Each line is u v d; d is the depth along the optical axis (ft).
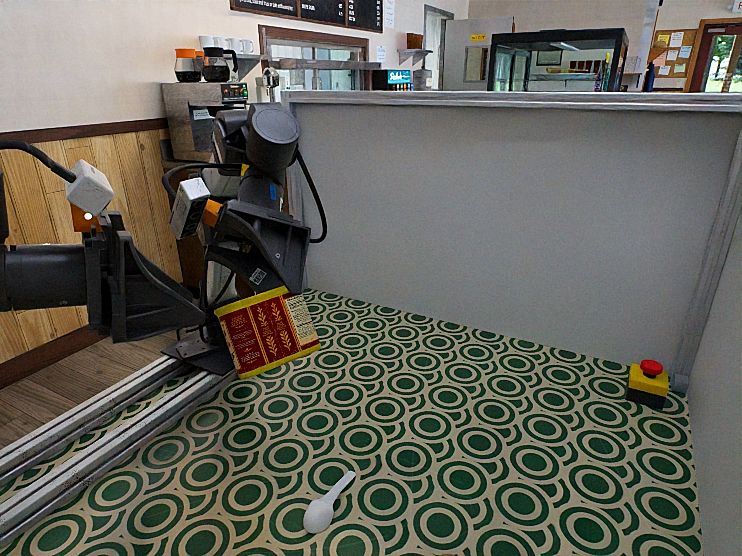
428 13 19.497
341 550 2.200
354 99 3.821
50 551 2.207
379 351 3.791
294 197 4.479
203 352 3.461
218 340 3.531
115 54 8.015
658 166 3.039
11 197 7.022
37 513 2.340
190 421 3.035
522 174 3.473
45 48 7.066
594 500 2.448
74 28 7.372
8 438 6.319
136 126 8.540
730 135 2.807
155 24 8.563
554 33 5.466
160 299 1.455
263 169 1.879
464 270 3.976
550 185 3.403
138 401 3.227
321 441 2.859
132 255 1.314
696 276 3.149
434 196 3.877
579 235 3.424
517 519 2.347
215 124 2.050
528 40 5.616
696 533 2.268
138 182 8.826
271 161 1.838
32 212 7.309
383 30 15.908
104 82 7.934
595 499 2.454
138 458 2.743
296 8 11.733
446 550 2.196
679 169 2.989
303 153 4.371
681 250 3.139
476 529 2.297
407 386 3.360
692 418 2.943
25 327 7.517
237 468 2.667
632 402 3.178
